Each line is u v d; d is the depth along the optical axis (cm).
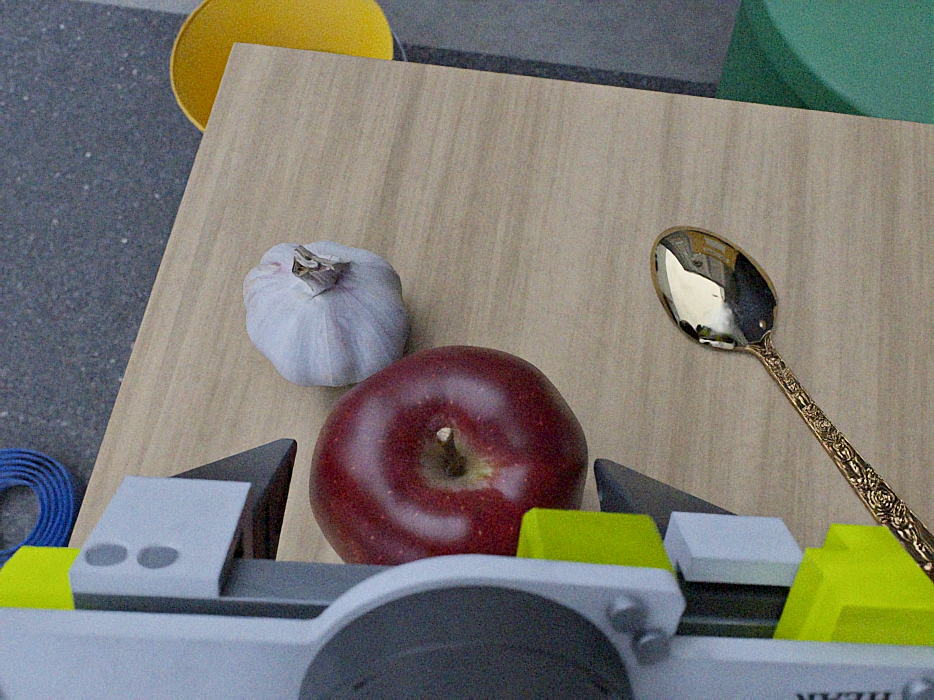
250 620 12.4
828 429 28.9
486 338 30.7
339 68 34.9
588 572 12.2
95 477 29.5
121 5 145.5
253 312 27.1
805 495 28.4
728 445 29.1
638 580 12.2
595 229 32.0
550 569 12.1
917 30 67.2
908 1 67.8
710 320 29.8
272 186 33.2
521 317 31.0
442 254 31.9
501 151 33.3
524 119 33.8
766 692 13.2
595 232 32.0
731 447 29.1
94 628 11.9
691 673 12.9
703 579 14.9
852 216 31.8
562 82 34.3
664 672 12.8
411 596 11.7
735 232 31.8
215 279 31.9
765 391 29.7
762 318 29.9
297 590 13.1
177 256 32.3
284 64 35.1
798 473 28.7
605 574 12.2
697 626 15.1
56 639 11.8
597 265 31.5
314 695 11.3
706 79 136.1
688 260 30.4
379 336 27.2
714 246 30.6
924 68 66.6
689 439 29.2
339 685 11.0
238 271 32.0
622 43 139.0
